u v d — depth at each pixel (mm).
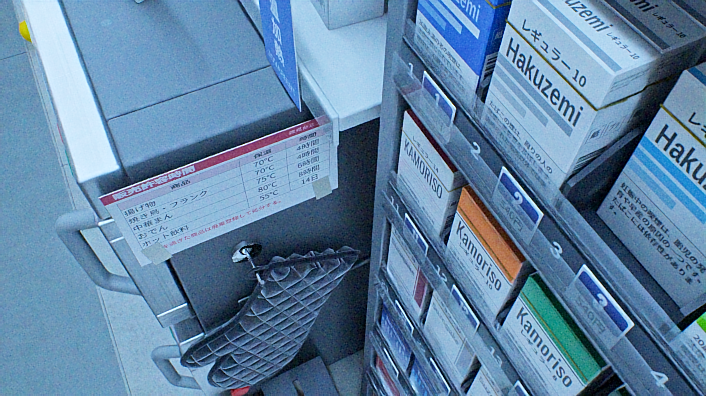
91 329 1930
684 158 216
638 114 238
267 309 676
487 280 354
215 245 609
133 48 544
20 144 2367
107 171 465
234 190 552
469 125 295
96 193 476
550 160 252
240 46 547
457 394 478
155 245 559
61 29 558
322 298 724
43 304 1978
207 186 528
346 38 464
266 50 503
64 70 527
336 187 629
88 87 515
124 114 501
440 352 486
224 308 718
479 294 371
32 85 2554
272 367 825
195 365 705
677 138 216
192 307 745
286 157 549
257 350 754
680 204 226
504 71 258
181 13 573
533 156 263
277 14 431
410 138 378
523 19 234
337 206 662
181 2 582
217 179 526
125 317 1121
